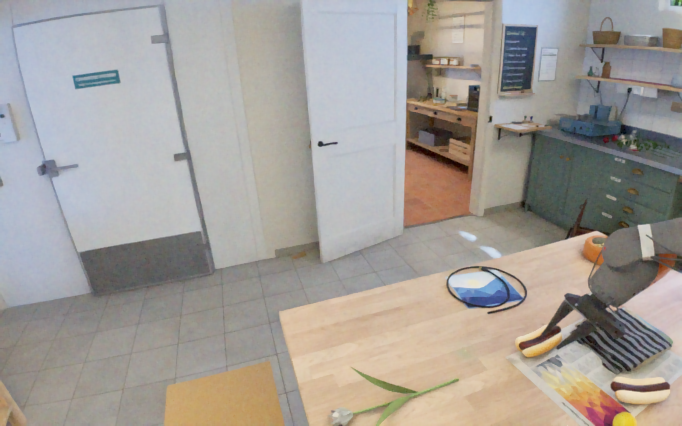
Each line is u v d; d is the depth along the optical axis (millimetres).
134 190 2574
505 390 831
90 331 2391
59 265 2662
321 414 807
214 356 2172
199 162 2726
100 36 2149
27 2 1981
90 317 2533
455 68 5576
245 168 2852
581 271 1252
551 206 3474
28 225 2482
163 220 2721
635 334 900
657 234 716
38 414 1741
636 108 3050
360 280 2837
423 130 6099
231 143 2747
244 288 2816
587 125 3063
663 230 711
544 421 744
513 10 3040
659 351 824
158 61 2318
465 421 766
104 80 2252
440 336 1014
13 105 2177
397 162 3155
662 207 2423
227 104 2635
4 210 2387
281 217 3100
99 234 2604
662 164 2340
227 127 2695
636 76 2983
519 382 848
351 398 843
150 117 2431
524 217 3710
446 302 1150
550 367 879
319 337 1037
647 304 1054
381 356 959
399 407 813
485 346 967
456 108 4958
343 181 2927
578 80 3548
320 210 2884
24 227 2477
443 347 975
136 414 1786
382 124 2937
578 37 3354
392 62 2809
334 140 2745
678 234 684
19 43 1997
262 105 2712
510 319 1057
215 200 2872
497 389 836
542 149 3471
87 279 2694
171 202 2690
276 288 2795
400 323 1073
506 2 2992
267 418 1107
